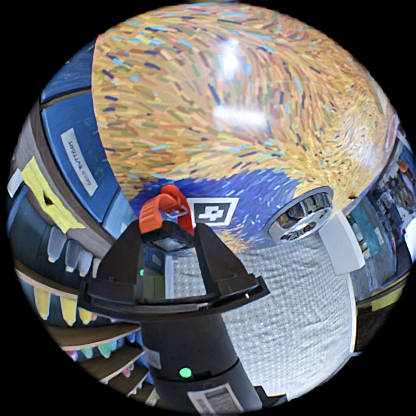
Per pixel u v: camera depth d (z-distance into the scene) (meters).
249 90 0.061
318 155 0.110
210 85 0.057
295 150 0.107
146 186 0.125
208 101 0.068
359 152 0.090
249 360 0.133
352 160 0.108
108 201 0.233
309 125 0.080
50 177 0.055
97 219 0.191
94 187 0.176
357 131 0.061
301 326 0.189
